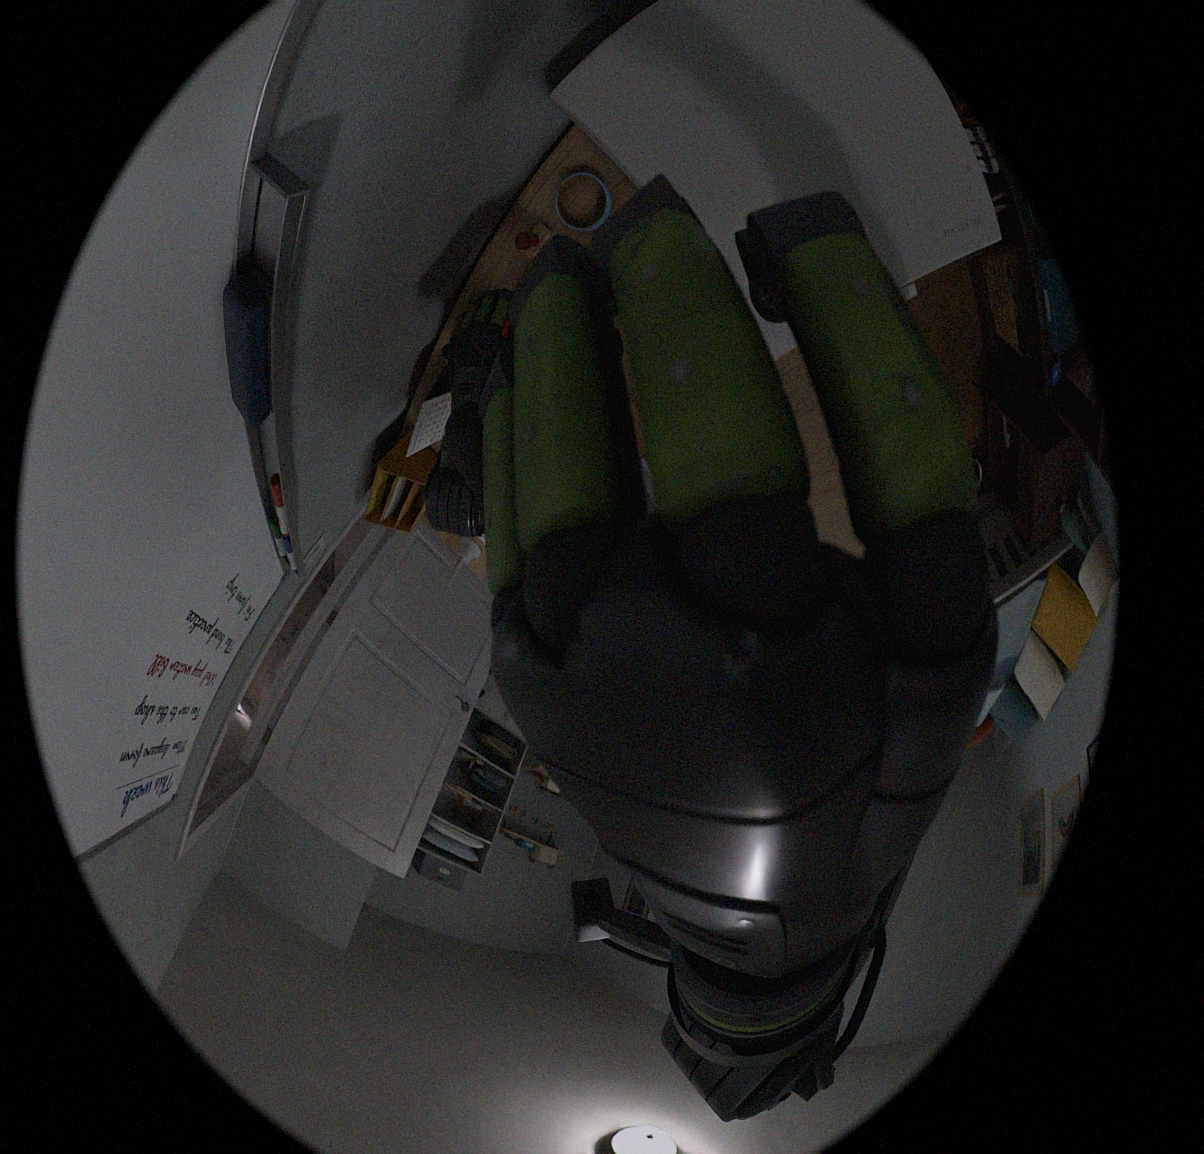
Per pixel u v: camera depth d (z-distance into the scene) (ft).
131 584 0.300
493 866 8.386
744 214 0.588
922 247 0.290
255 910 1.955
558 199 1.105
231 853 2.286
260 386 0.510
